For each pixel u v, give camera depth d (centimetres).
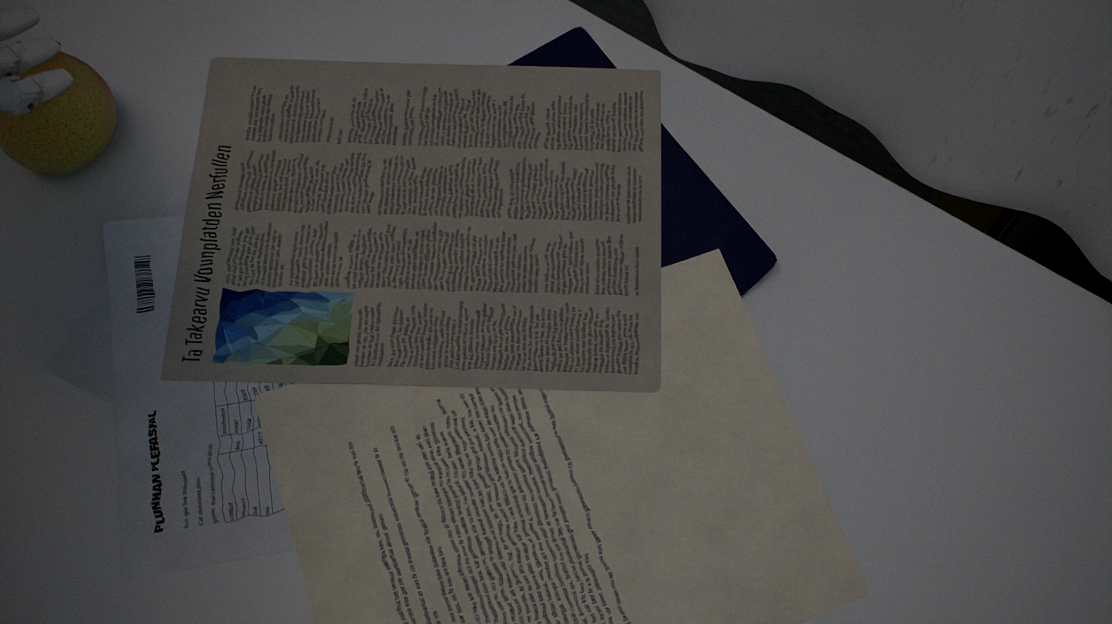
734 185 82.2
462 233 80.3
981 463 75.4
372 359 76.8
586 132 83.3
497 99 84.2
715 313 78.4
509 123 83.5
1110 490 74.9
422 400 76.0
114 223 79.2
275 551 72.7
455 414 75.8
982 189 80.7
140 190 81.3
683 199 81.6
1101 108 70.9
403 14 86.7
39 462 74.6
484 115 83.7
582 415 75.9
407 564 72.5
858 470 75.1
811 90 84.3
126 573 72.2
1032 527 74.0
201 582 72.1
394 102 84.0
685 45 84.2
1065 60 68.4
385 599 71.8
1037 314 79.1
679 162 82.6
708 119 84.0
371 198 81.1
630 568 72.7
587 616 71.6
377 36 86.0
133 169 81.9
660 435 75.6
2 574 72.1
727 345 77.7
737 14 79.7
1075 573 73.1
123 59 85.0
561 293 78.8
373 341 77.3
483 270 79.4
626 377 76.8
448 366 76.9
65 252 79.6
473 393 76.3
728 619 71.7
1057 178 77.7
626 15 171.3
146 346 77.2
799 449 75.5
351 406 75.8
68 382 76.4
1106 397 77.1
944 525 74.0
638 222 80.9
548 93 84.4
